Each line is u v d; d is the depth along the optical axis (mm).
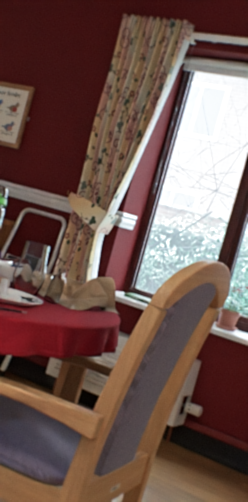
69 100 4144
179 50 3673
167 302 1410
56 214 4112
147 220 4093
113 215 3806
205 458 3483
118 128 3799
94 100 4060
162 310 1418
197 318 1661
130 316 3815
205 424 3553
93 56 4092
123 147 3772
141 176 3972
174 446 3541
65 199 4062
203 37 3691
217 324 3611
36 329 1521
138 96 3738
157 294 1408
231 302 3654
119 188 3759
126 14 4010
